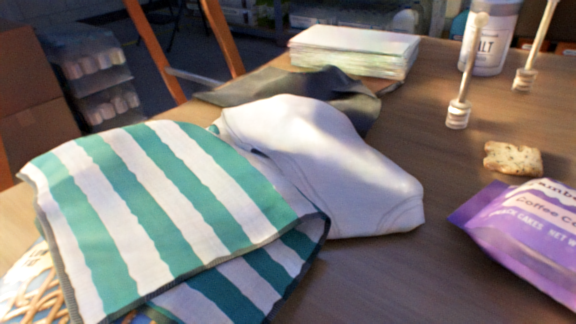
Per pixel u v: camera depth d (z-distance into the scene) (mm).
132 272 183
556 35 833
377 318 205
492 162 307
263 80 490
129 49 3092
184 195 238
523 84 414
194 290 178
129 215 221
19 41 1205
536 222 204
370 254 242
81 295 171
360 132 357
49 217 227
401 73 464
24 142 1314
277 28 2856
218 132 340
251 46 2987
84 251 193
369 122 362
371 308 210
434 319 203
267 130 346
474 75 472
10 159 1296
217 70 2581
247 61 2701
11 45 1191
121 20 3963
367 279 227
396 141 353
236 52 1069
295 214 221
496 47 444
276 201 226
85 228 213
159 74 2576
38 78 1285
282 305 198
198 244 201
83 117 1539
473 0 439
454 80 463
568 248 190
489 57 452
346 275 230
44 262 197
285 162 271
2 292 184
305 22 2716
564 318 200
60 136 1408
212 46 3041
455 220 239
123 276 181
